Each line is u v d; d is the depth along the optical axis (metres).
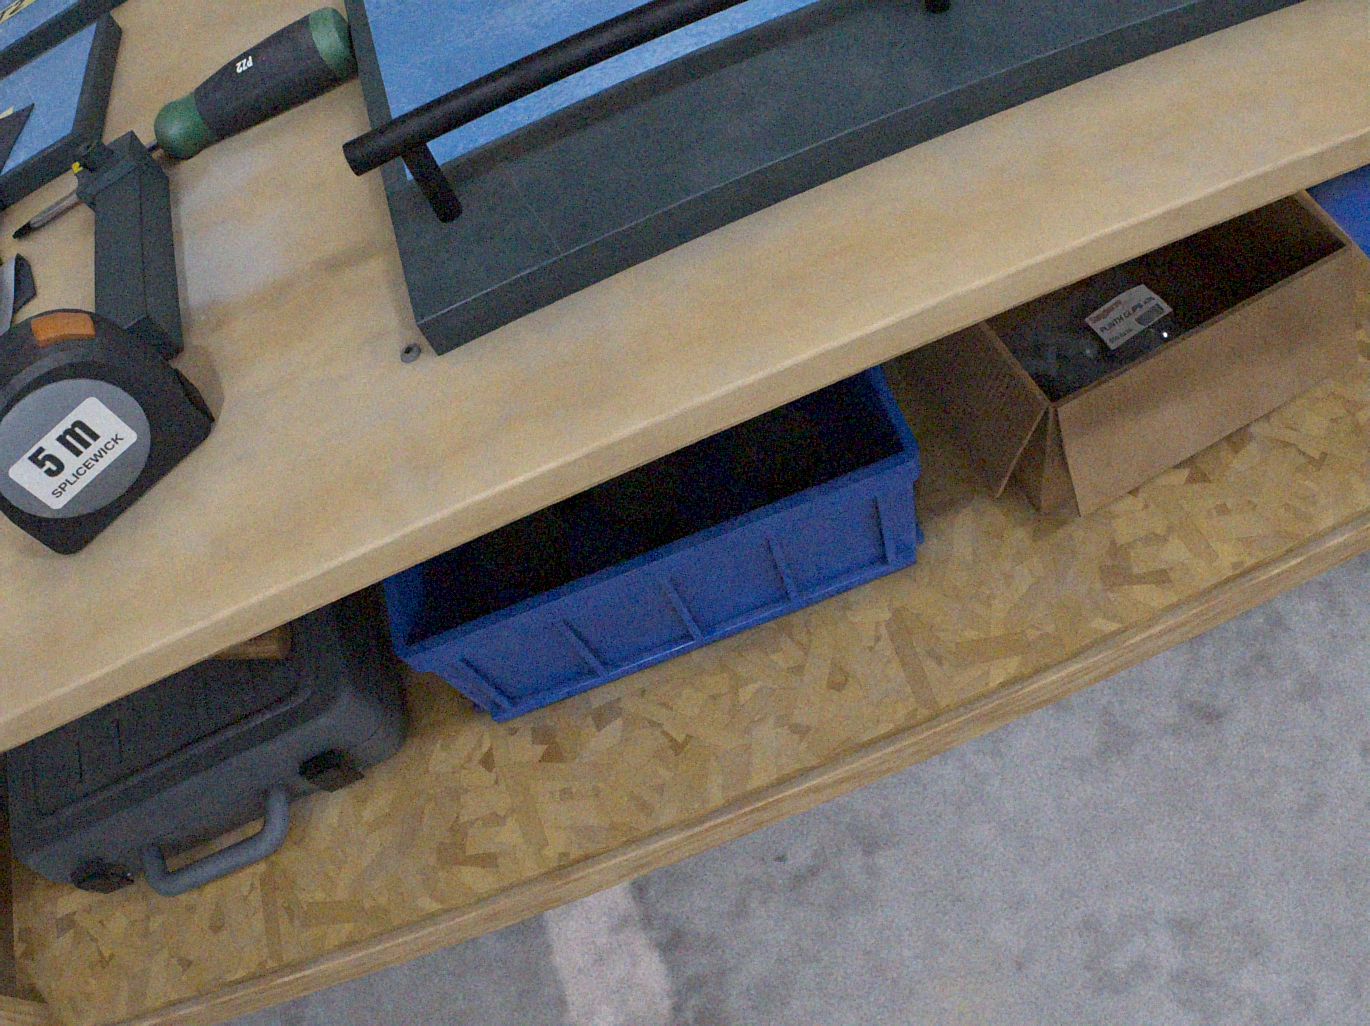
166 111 0.440
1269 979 0.818
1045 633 0.808
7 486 0.308
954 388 0.814
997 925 0.908
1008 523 0.861
